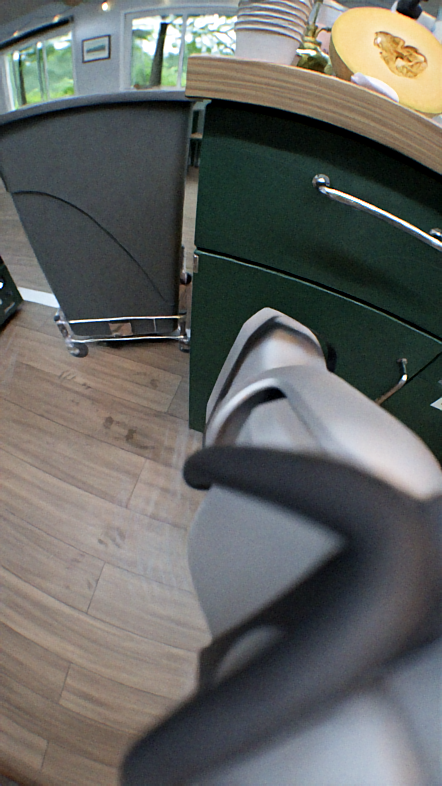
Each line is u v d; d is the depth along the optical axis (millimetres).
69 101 256
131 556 684
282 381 68
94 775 271
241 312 357
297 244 250
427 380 350
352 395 56
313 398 53
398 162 145
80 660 498
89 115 300
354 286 269
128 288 740
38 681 425
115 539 700
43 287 1172
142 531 725
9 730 287
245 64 102
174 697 486
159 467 830
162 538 725
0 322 949
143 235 588
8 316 986
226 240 268
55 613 554
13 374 906
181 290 1267
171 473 827
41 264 600
